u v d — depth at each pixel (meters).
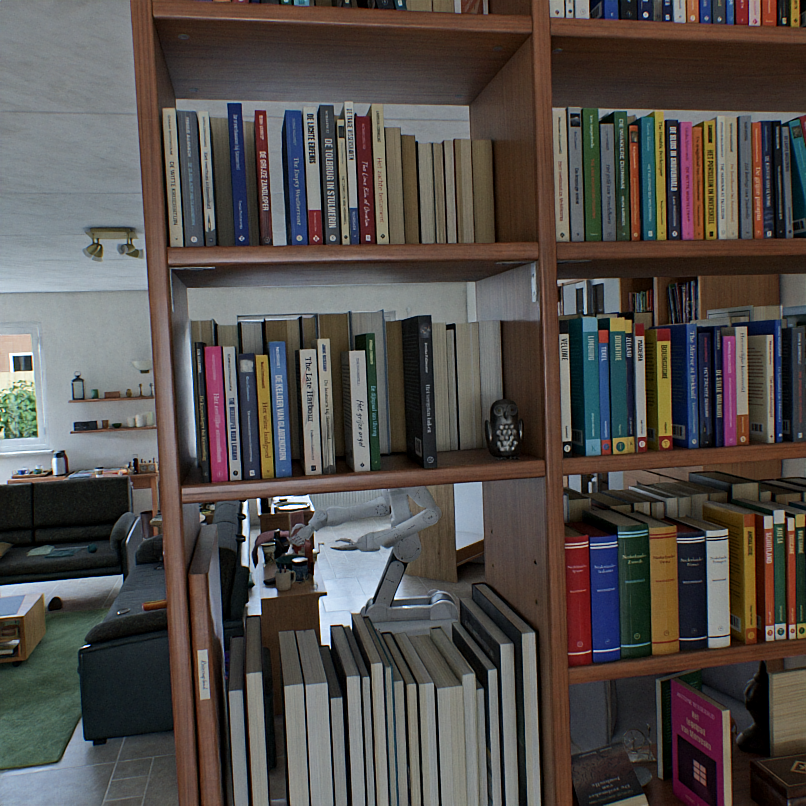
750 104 1.522
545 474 1.175
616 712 2.850
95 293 8.291
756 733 1.567
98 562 5.927
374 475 1.124
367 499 8.870
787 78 1.379
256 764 1.173
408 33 1.116
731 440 1.240
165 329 1.053
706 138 1.209
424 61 1.225
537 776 1.253
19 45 1.924
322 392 1.110
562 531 1.181
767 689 1.548
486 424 1.204
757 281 3.737
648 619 1.236
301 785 1.209
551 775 1.216
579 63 1.262
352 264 1.116
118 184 3.442
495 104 1.311
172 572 1.072
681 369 1.241
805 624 1.286
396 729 1.244
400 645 1.418
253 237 1.245
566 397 1.182
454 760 1.260
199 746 1.097
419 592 6.037
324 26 1.081
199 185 1.065
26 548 6.319
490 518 1.461
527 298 1.210
